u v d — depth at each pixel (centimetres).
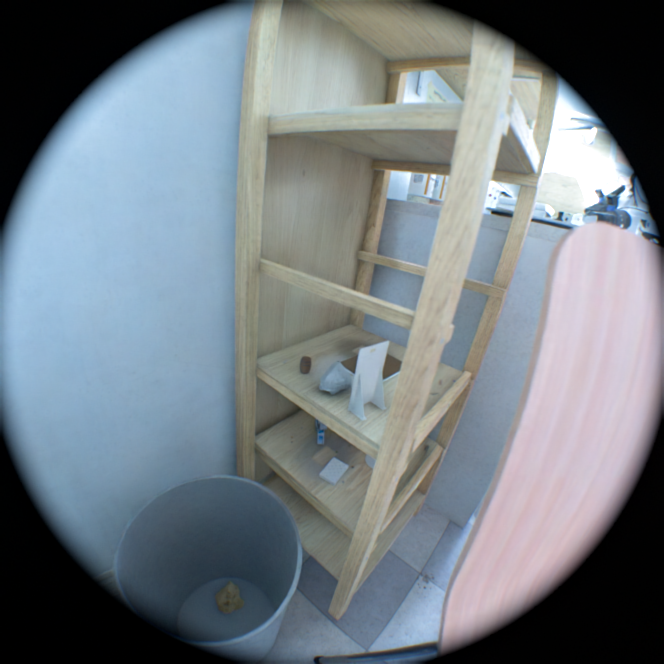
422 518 88.6
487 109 22.6
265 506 54.2
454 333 75.5
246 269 50.2
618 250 21.6
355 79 55.7
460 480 83.6
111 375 44.0
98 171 33.4
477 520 27.1
